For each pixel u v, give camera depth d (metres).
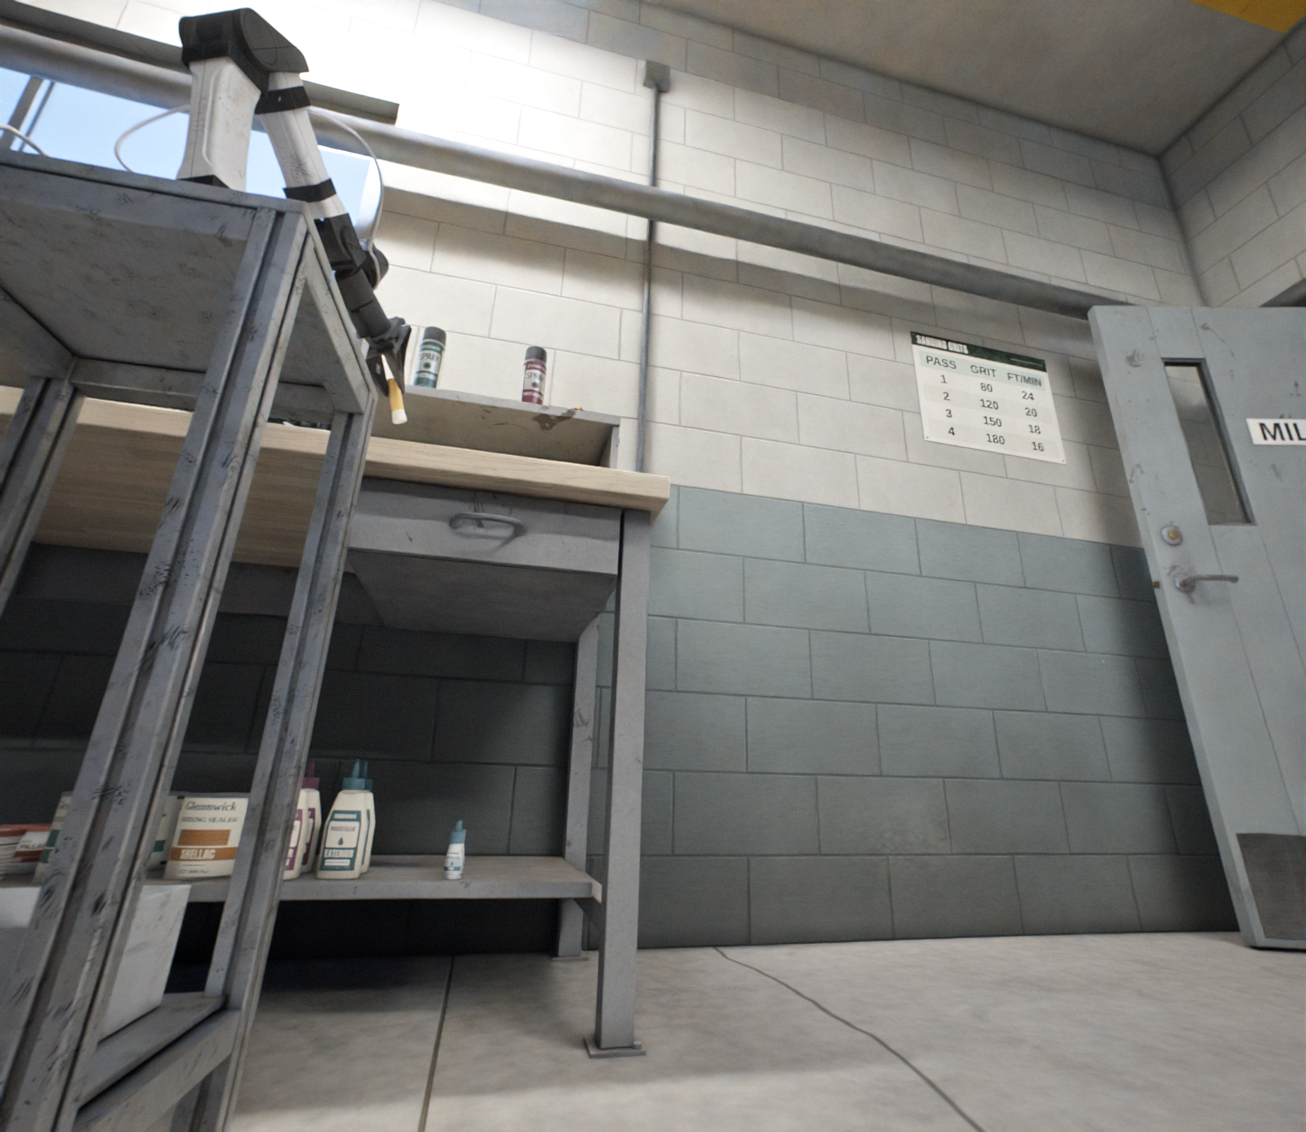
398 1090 0.814
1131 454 2.265
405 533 1.105
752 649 1.913
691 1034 1.025
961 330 2.578
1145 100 3.106
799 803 1.799
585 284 2.191
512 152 2.301
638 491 1.180
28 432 0.809
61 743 1.430
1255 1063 0.988
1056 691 2.133
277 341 0.605
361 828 1.102
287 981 1.252
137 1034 0.560
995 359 2.570
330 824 1.091
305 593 0.802
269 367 0.595
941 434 2.368
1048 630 2.205
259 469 1.111
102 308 0.761
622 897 1.010
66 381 0.832
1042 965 1.511
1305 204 2.708
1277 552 2.140
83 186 0.595
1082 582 2.312
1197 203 3.144
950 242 2.738
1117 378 2.372
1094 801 2.034
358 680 1.621
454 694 1.668
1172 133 3.256
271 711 0.752
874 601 2.070
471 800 1.597
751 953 1.567
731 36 2.823
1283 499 2.205
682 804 1.720
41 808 1.386
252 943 0.677
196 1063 0.574
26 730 1.423
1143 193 3.231
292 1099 0.789
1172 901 1.988
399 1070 0.871
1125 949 1.705
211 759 1.489
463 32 2.432
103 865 0.431
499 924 1.526
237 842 1.070
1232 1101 0.858
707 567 1.963
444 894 1.072
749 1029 1.052
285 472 1.120
